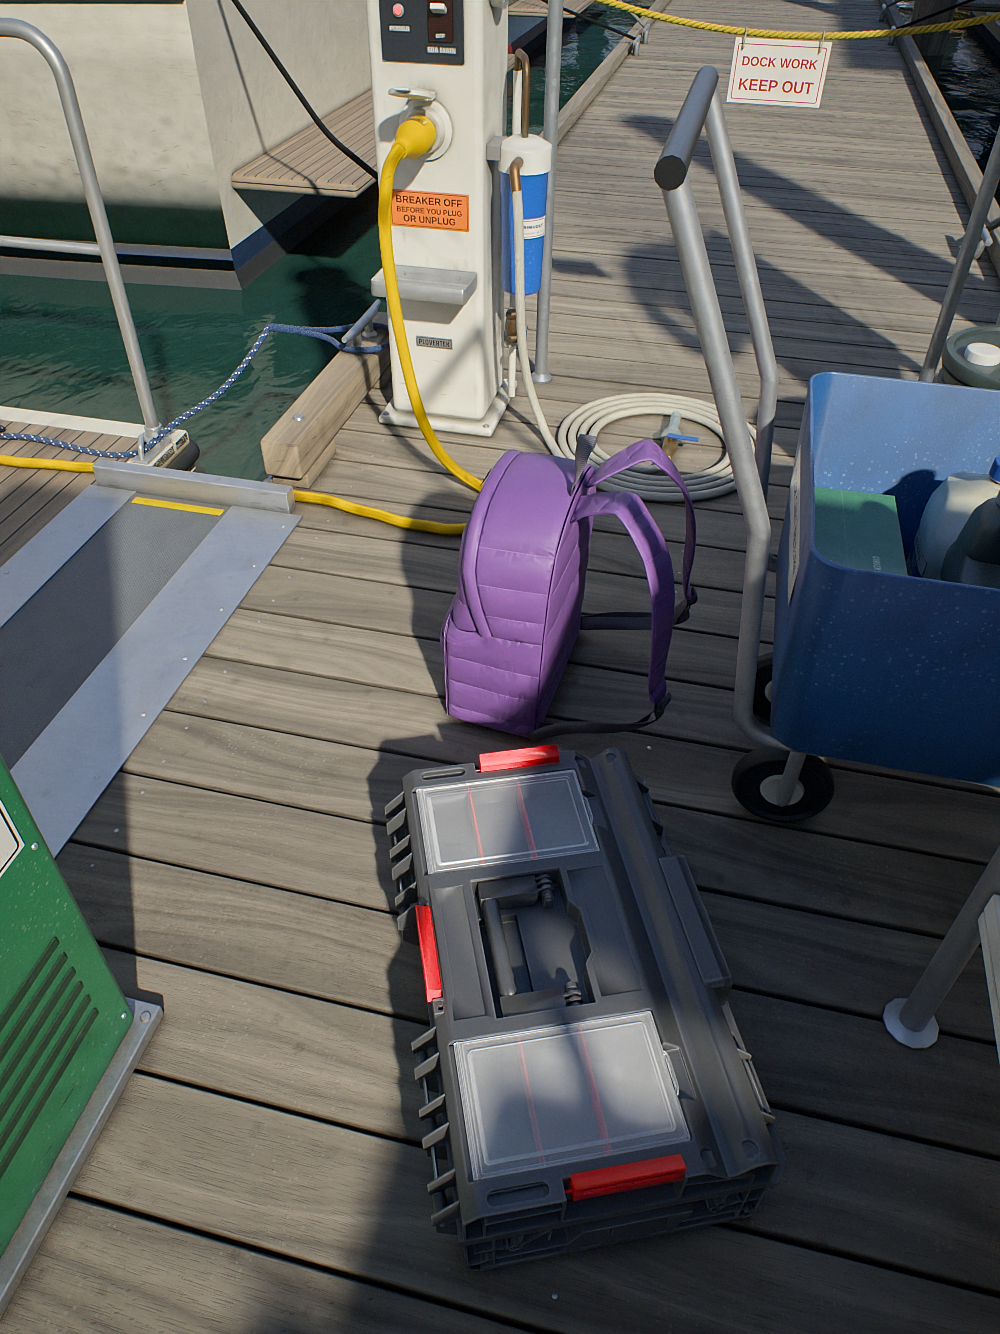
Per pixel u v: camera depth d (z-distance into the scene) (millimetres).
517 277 2063
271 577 1928
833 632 1061
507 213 2059
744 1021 1223
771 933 1321
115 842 1428
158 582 1912
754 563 1065
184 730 1604
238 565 1951
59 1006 1018
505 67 2028
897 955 1296
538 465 1442
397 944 1302
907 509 1456
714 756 1570
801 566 1095
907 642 1046
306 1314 978
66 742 1576
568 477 1417
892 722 1133
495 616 1429
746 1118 974
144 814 1469
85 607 1850
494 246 2194
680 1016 1074
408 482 2208
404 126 1854
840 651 1077
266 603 1864
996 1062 1184
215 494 2113
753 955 1295
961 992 1256
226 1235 1035
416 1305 985
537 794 1345
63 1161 1066
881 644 1056
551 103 2153
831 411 1391
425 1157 1095
